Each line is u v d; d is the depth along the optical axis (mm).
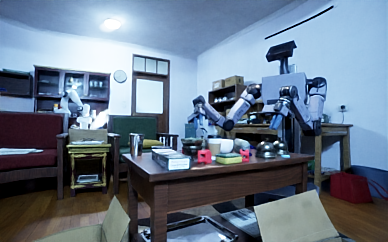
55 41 4198
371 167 2234
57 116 2305
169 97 5445
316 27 2804
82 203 1744
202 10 3444
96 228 951
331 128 2196
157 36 4506
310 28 2881
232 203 1815
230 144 1000
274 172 909
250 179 837
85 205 1703
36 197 1858
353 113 2393
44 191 2018
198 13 3545
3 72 3639
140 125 2763
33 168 1720
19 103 3888
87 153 1981
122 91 4873
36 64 4029
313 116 1159
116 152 2062
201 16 3645
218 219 1145
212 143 850
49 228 1310
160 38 4610
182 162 659
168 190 663
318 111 1153
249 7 3289
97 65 4616
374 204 1910
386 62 2244
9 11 3671
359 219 1561
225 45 4743
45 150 2061
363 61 2357
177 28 4125
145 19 3761
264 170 878
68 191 2048
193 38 4593
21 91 3900
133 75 5114
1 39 3856
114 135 2042
